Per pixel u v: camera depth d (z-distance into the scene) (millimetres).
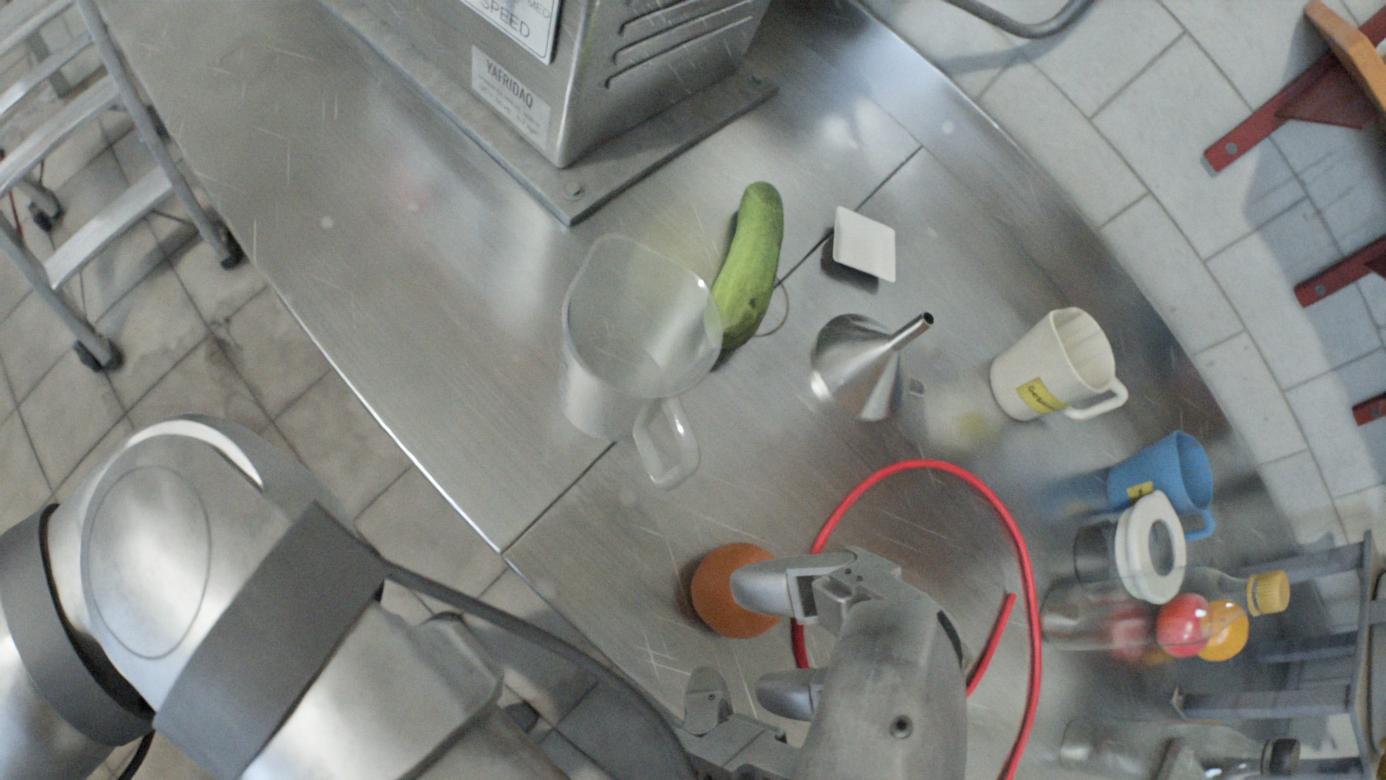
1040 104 508
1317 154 308
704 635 391
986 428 518
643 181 499
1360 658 294
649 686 370
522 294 435
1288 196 357
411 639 106
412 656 103
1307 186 334
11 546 87
